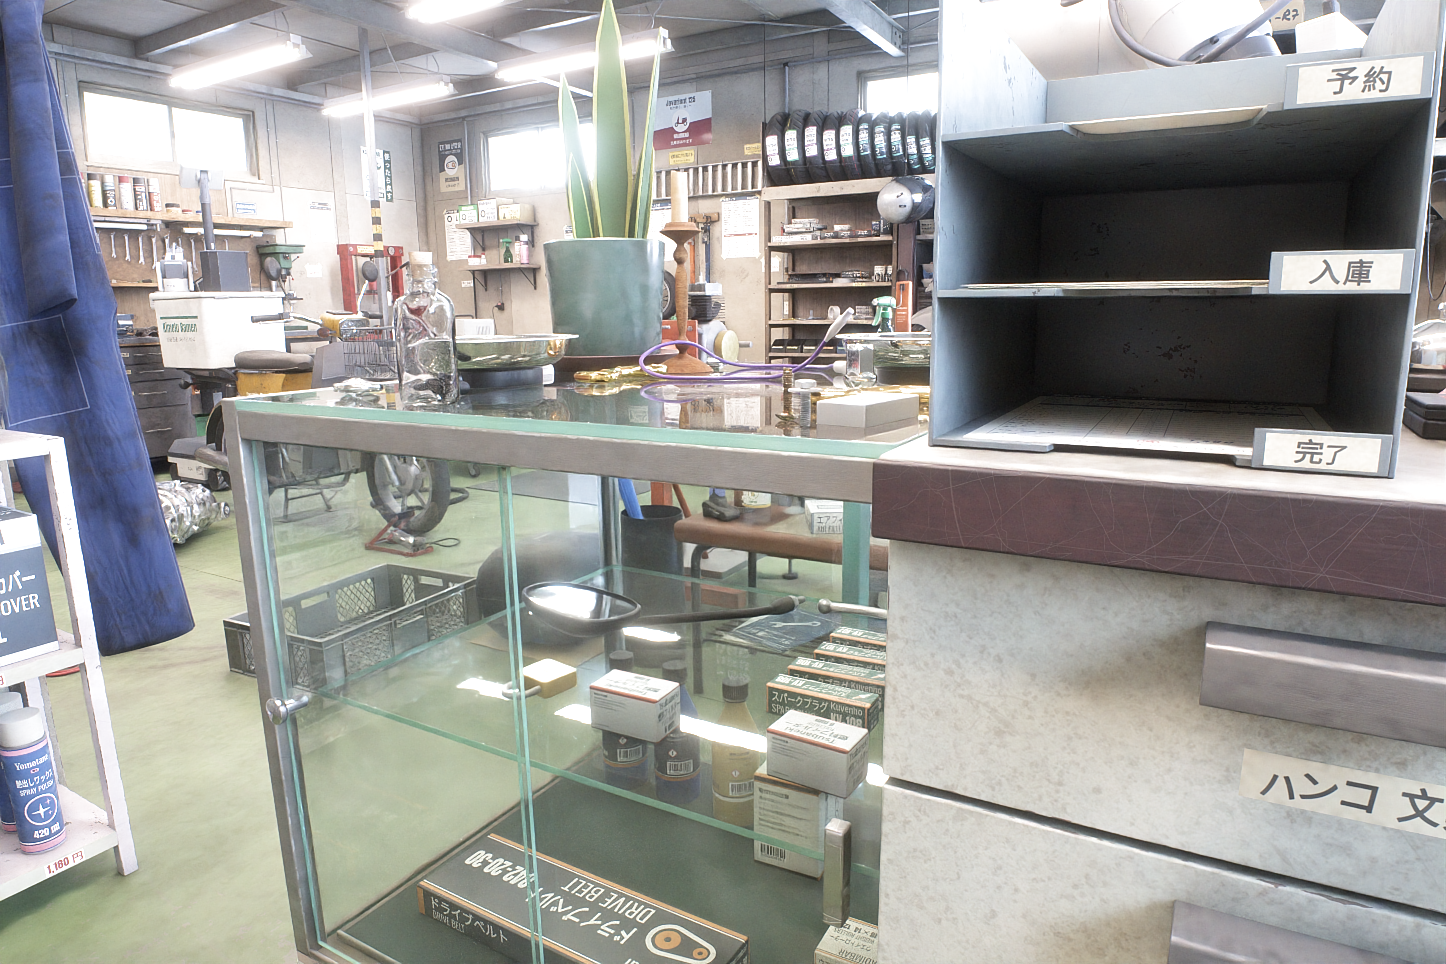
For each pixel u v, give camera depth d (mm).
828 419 460
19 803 1381
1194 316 522
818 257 5903
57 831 1422
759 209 6069
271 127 6356
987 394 466
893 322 5316
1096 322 550
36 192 1431
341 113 6263
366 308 7228
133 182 5456
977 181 414
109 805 1464
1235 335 513
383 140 7216
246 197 6245
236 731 2025
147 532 1683
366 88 5174
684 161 6293
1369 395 354
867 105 5613
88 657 1414
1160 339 533
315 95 6633
